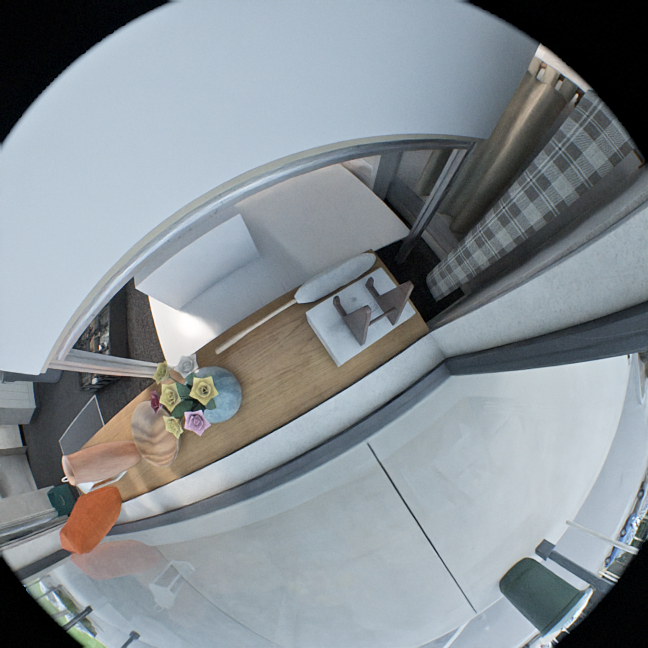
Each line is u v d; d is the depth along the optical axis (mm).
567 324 154
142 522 420
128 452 439
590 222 90
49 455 854
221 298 795
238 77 81
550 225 362
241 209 867
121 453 408
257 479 459
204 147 150
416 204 955
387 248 1074
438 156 513
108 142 66
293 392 525
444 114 188
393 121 204
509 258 634
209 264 683
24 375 543
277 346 542
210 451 502
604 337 88
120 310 988
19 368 121
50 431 903
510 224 274
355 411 504
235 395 444
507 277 334
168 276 598
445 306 1020
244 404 521
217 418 413
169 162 140
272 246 827
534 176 156
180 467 493
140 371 533
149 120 77
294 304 558
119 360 451
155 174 142
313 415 504
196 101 88
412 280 1043
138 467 488
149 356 1003
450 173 429
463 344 419
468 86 107
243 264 803
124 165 103
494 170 365
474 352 392
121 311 997
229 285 803
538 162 130
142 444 456
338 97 146
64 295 158
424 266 1056
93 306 242
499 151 321
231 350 543
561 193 126
